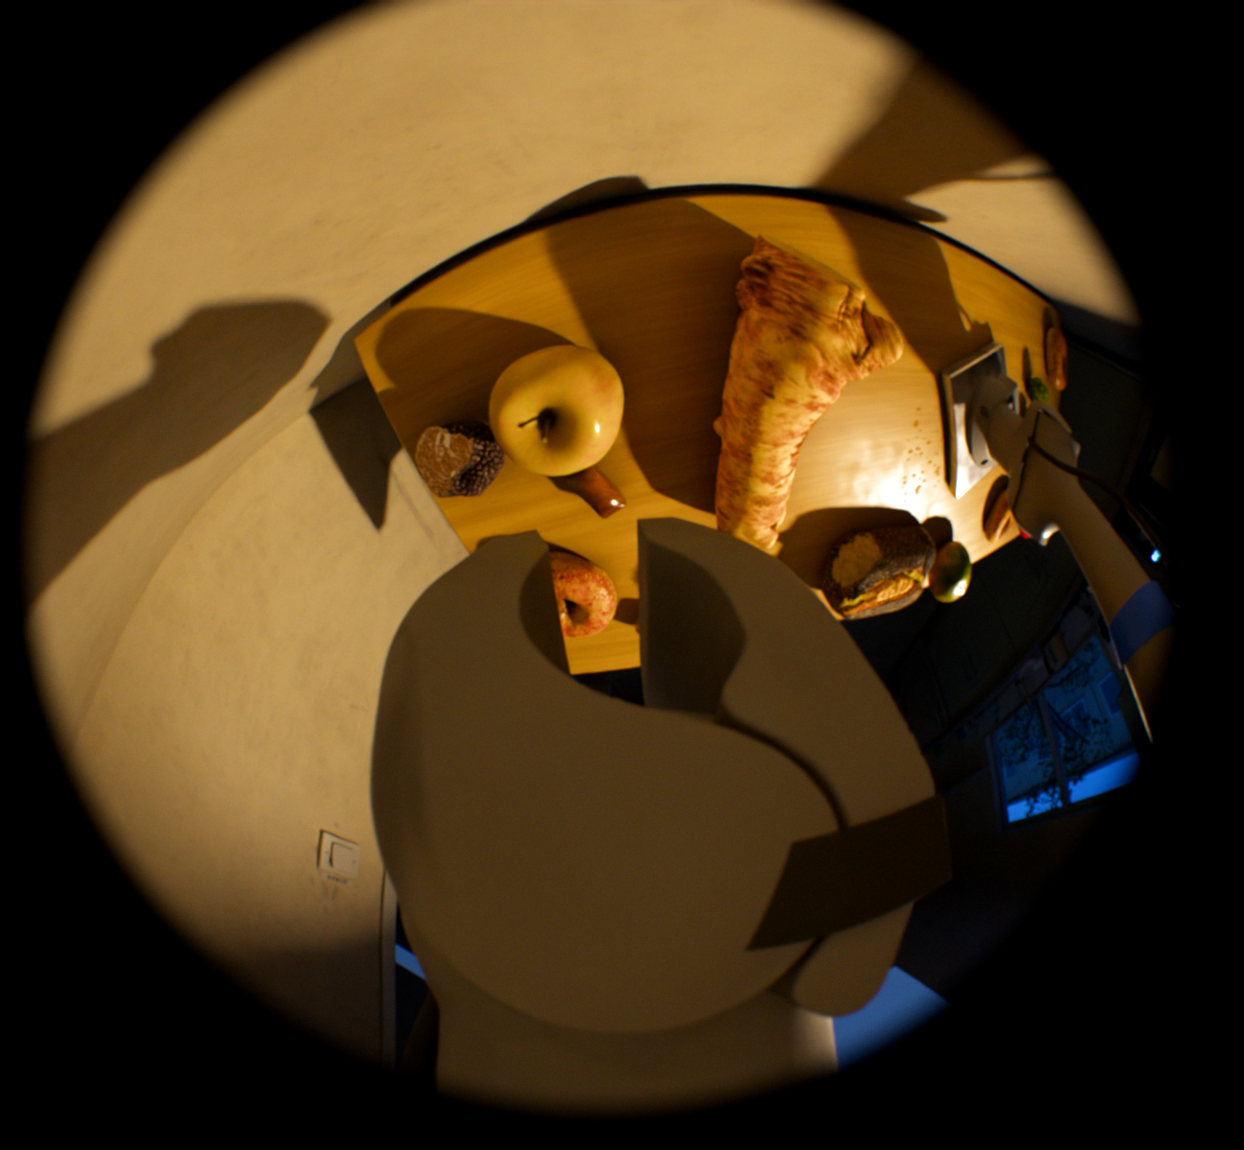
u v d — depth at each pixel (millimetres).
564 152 65
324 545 473
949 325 124
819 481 248
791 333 123
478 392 221
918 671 1573
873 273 128
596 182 109
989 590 841
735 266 156
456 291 173
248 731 206
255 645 283
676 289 172
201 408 66
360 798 352
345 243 64
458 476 214
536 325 192
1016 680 623
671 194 140
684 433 235
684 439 238
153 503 54
